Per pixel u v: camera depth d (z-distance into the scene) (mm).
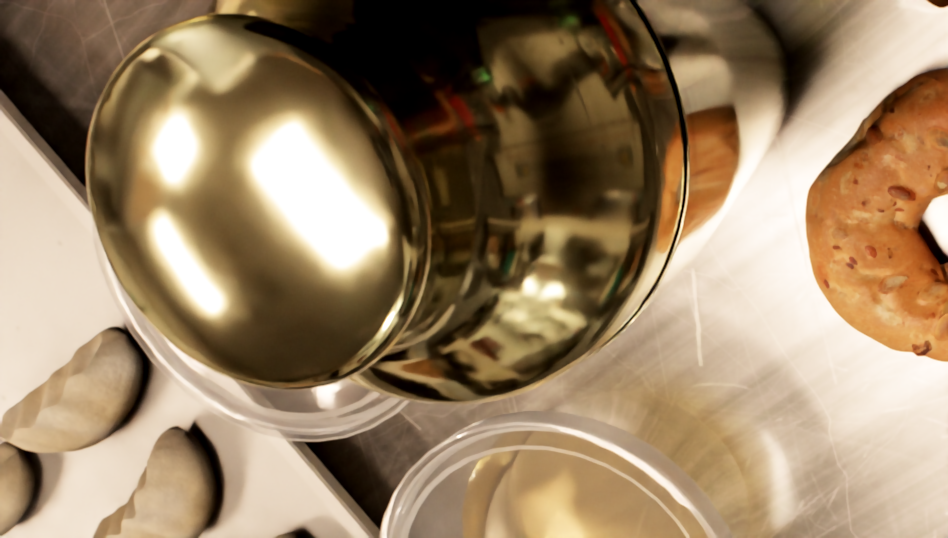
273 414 363
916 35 348
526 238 180
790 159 371
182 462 459
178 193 154
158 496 458
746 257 387
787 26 357
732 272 390
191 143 151
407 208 151
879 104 347
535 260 183
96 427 462
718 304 395
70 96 431
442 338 189
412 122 156
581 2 179
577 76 178
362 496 463
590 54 179
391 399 358
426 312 170
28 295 468
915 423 392
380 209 150
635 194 187
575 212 182
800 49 358
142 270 162
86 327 466
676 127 197
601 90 180
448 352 193
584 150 180
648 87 187
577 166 180
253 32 147
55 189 416
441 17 172
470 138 168
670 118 194
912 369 386
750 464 414
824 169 355
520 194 177
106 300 459
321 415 359
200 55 149
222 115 149
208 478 468
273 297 157
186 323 163
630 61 184
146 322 363
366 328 158
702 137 211
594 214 184
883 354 387
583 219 183
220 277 157
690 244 224
